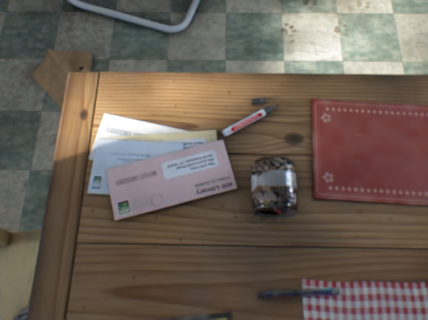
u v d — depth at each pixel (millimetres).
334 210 977
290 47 2030
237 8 2125
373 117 1061
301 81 1110
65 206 991
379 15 2095
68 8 2140
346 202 984
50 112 1915
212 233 961
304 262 934
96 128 1067
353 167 1011
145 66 2001
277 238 955
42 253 950
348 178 1001
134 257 943
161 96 1099
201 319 889
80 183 1012
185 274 928
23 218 1729
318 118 1063
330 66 1986
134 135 1055
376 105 1074
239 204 986
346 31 2061
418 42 2030
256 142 1046
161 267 934
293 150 1036
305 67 1986
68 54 2030
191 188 993
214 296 909
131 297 911
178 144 1039
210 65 1998
